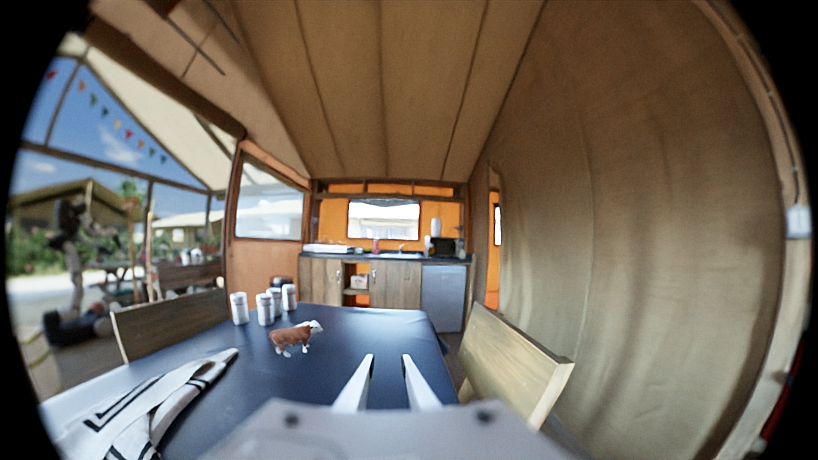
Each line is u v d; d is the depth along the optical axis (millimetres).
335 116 1635
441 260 1986
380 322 615
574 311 786
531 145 1146
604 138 552
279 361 321
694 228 221
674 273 294
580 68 545
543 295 1085
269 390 232
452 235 2691
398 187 2636
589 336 652
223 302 481
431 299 2013
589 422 486
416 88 1388
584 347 666
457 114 1627
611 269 581
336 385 287
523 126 1208
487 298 2737
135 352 144
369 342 470
